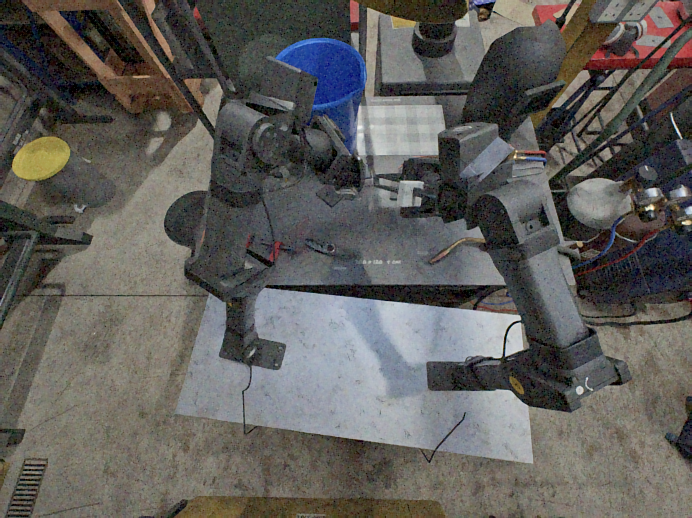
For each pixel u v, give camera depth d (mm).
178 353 1572
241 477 1367
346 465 1373
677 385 1454
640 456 1355
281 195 905
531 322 318
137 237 1825
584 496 1308
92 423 1464
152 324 1631
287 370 743
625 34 1109
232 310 538
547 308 298
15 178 1932
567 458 1360
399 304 794
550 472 1342
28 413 1488
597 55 1160
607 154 1951
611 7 745
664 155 1127
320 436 1418
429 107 1013
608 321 1544
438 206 406
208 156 2033
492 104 819
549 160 1946
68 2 1416
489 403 704
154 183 1966
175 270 1741
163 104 2167
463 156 320
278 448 1405
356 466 1371
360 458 1381
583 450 1369
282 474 1367
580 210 920
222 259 389
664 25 1208
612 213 881
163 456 1406
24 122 1797
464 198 359
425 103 1022
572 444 1379
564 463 1353
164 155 2047
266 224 870
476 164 325
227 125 311
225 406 717
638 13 758
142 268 1751
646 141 1278
